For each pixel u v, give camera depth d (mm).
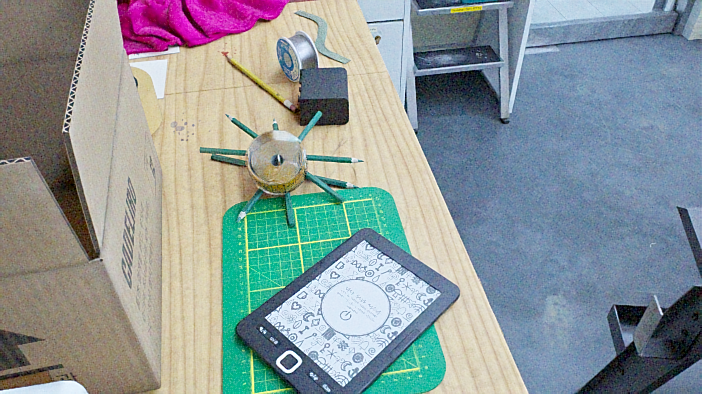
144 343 419
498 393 446
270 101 744
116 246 385
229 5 918
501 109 2192
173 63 817
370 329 477
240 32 879
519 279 1651
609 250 1729
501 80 2163
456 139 2133
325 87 696
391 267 526
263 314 488
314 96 682
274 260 543
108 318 383
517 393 446
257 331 476
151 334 447
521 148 2091
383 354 459
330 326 480
